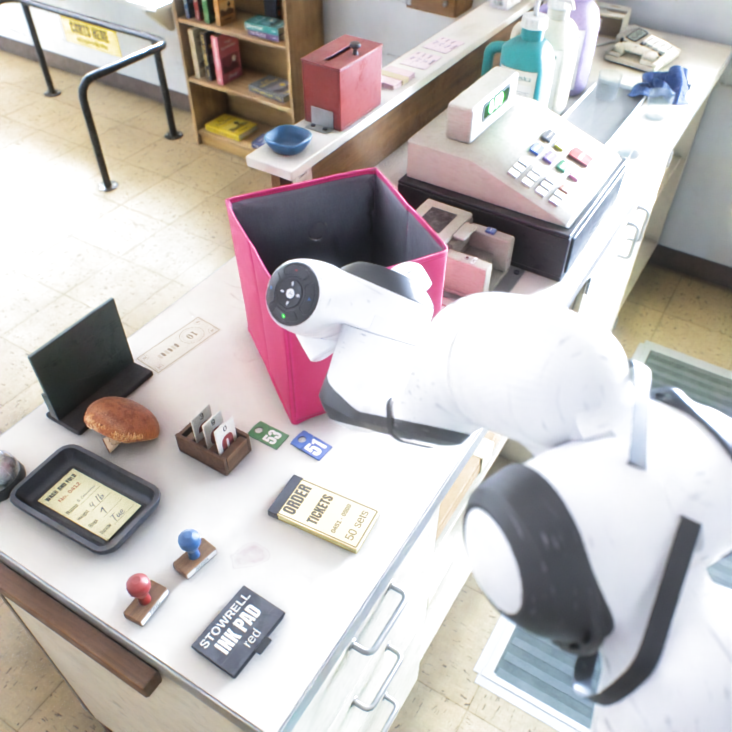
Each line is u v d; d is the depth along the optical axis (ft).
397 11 9.905
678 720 1.332
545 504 1.359
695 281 9.966
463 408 1.792
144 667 3.009
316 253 4.244
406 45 10.150
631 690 1.376
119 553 3.285
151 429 3.650
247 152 11.930
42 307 9.156
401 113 5.934
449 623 6.287
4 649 6.006
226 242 10.298
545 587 1.330
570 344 1.521
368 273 2.517
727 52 7.938
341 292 2.444
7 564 3.328
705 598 1.400
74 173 11.539
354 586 3.203
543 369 1.516
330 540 3.351
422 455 3.747
